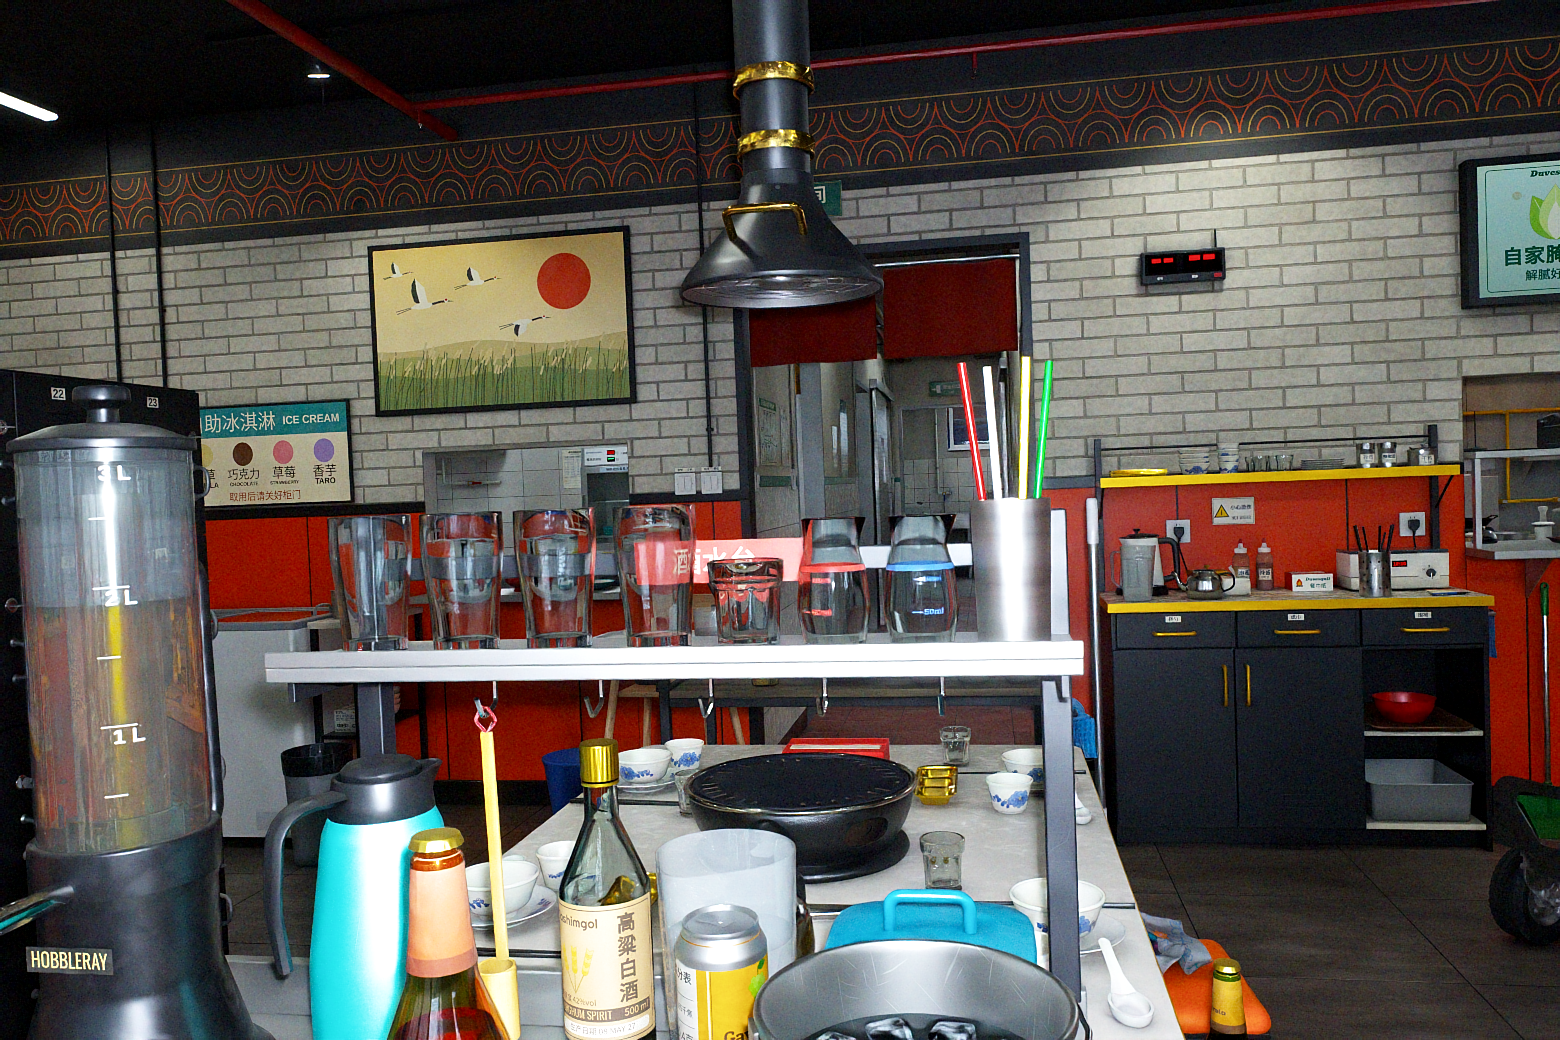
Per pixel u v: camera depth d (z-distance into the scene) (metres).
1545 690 4.178
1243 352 4.359
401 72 4.647
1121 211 4.415
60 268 5.210
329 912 0.932
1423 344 4.253
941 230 4.536
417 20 4.092
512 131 4.820
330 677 0.904
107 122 5.106
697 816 1.684
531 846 1.826
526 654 0.875
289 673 0.910
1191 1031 1.855
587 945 0.944
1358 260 4.280
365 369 4.974
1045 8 4.260
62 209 5.196
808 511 7.293
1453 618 3.840
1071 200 4.448
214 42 4.215
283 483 5.041
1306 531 4.344
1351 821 3.919
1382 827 3.922
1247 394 4.362
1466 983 2.900
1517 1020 2.698
